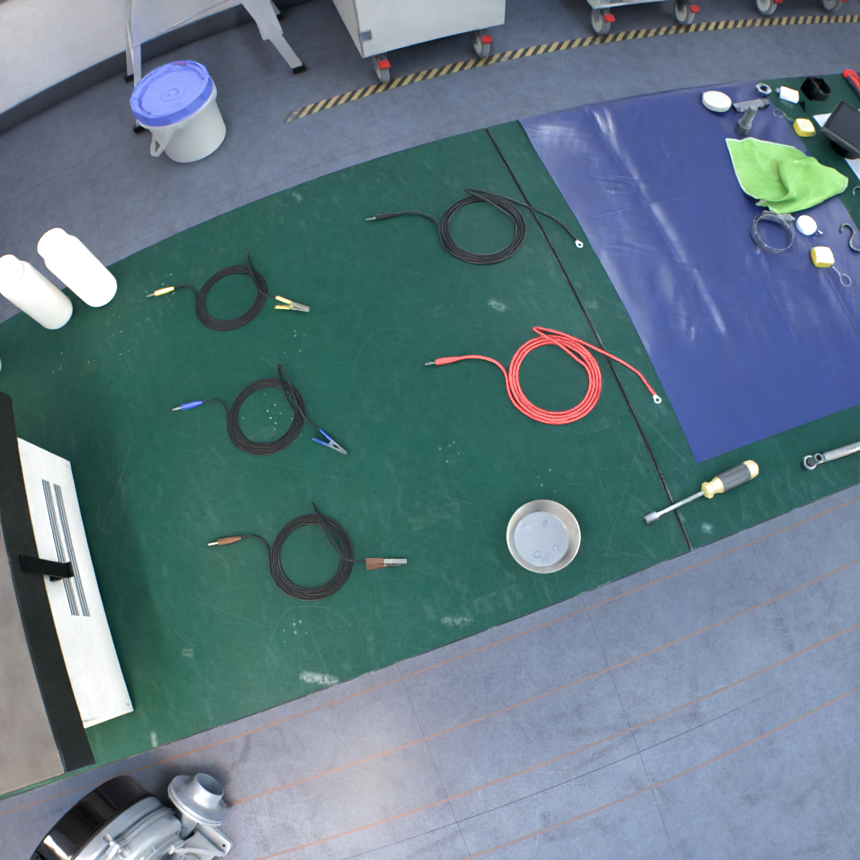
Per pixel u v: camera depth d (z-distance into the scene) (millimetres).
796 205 940
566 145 974
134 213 1855
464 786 1645
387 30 1629
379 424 924
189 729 882
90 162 1891
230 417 927
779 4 1941
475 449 918
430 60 1904
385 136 1864
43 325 932
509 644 1682
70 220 1862
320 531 909
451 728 1662
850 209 959
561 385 926
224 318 949
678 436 915
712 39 1911
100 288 913
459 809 1639
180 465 924
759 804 1622
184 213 1848
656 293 940
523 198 964
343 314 945
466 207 963
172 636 897
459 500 910
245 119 1889
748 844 1610
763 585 1686
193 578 905
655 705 1658
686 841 1616
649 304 938
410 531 907
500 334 936
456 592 897
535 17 1927
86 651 805
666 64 1893
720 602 1684
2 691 655
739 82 991
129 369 944
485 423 922
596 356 930
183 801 1467
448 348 935
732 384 921
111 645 880
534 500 908
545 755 1650
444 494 911
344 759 1657
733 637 1673
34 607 698
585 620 1685
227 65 1926
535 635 1684
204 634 896
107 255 1839
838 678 1654
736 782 1631
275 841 1636
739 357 925
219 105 1901
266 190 1849
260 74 1915
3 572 671
